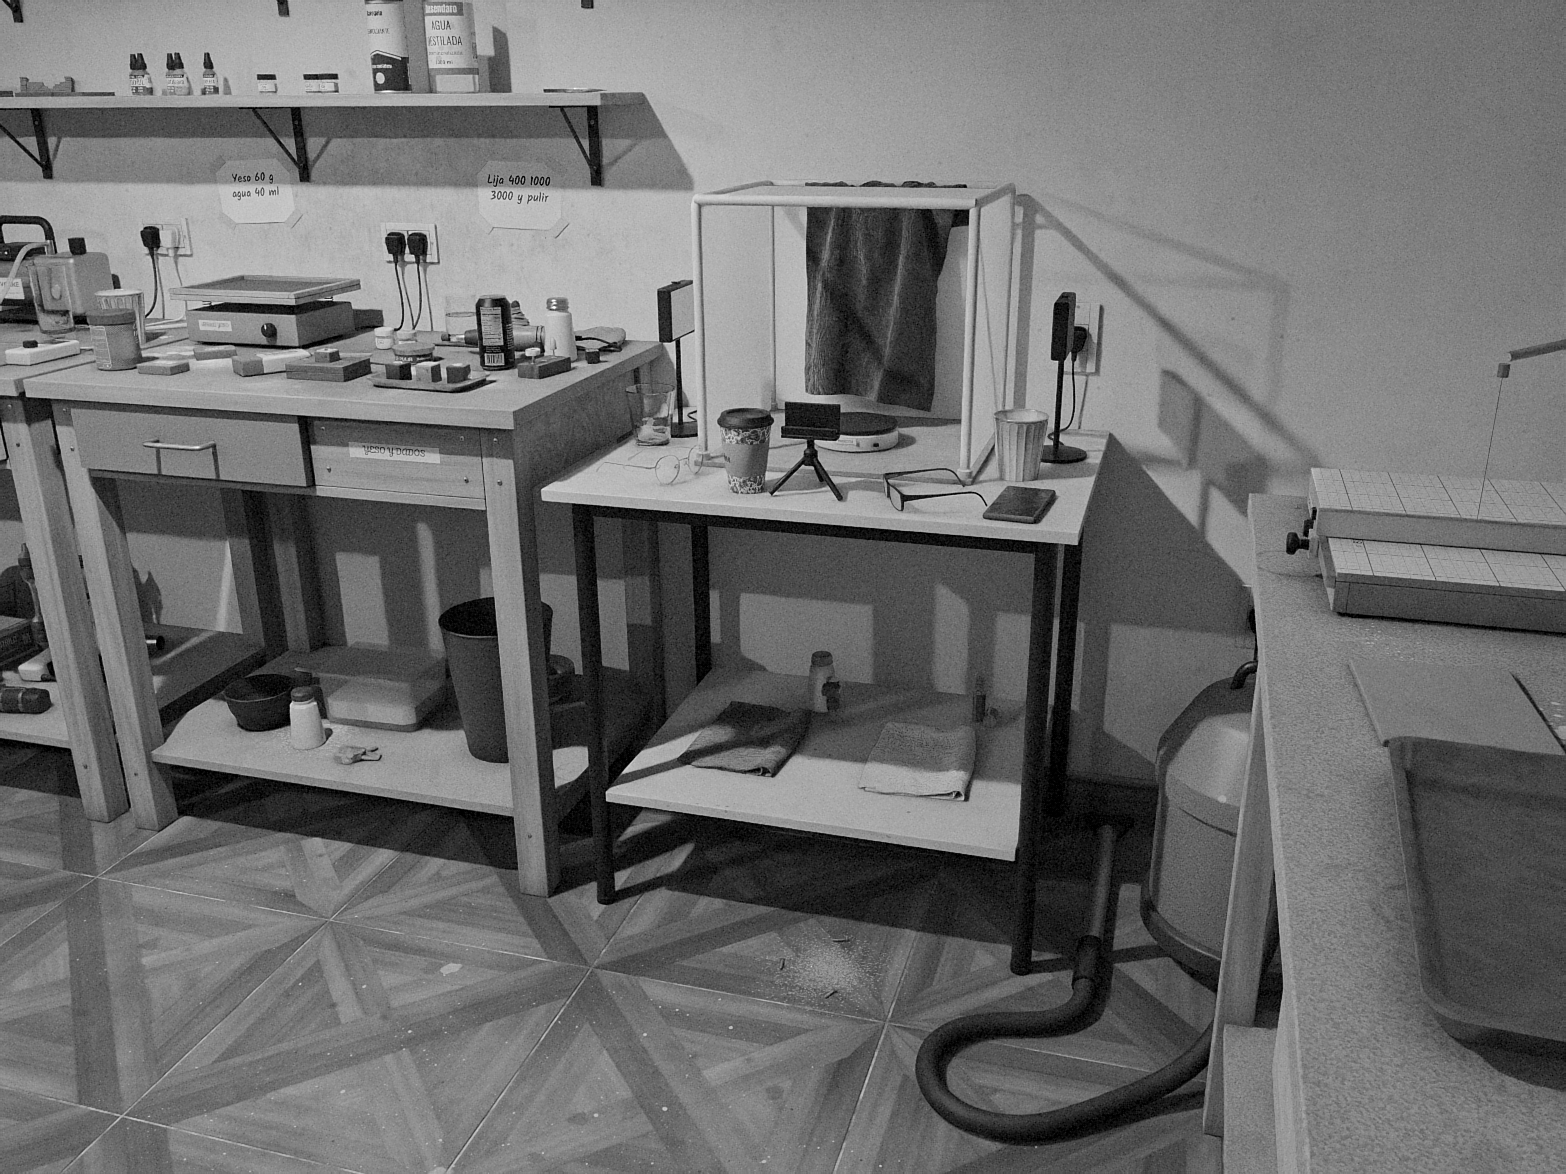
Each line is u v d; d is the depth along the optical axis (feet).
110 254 9.268
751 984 6.851
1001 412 6.798
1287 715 3.304
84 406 7.293
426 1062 6.317
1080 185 7.315
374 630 9.693
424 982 6.885
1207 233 7.212
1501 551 4.028
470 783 7.774
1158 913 6.902
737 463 6.471
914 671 8.571
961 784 7.178
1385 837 2.765
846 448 7.144
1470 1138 1.974
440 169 8.357
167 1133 5.898
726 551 8.670
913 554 8.308
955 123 7.394
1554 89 6.546
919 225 7.330
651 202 8.039
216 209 8.909
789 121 7.648
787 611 8.688
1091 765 8.436
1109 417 7.686
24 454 7.608
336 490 7.079
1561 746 3.139
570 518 8.920
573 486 6.695
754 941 7.197
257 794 8.747
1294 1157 2.369
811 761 7.577
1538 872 2.626
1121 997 6.730
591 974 6.938
